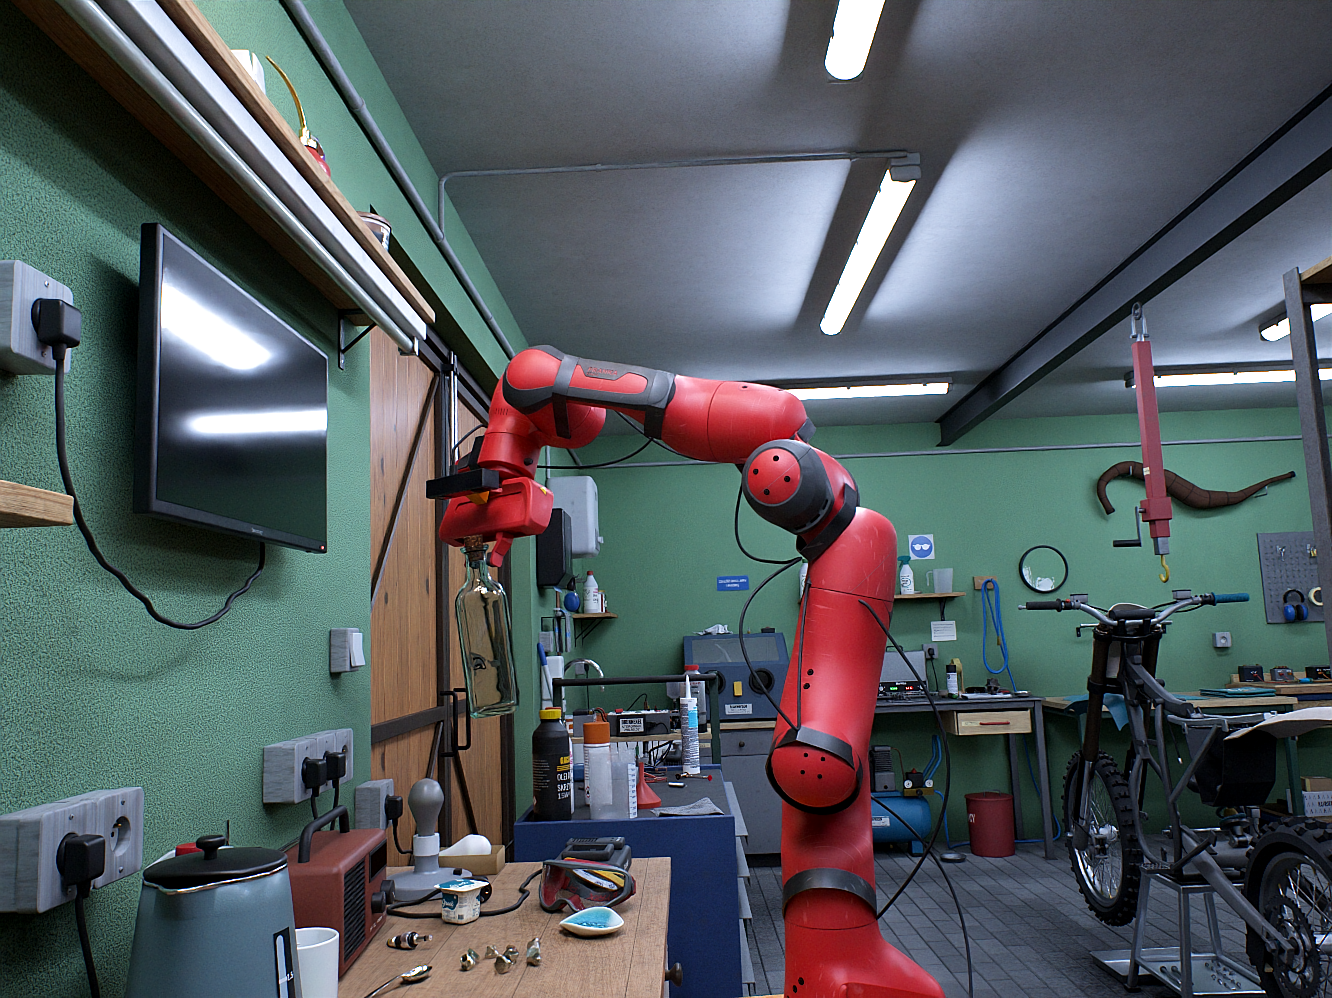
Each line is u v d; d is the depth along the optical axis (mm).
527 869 1829
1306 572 6398
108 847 1033
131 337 1214
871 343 4716
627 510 6547
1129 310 3827
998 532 6483
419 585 2967
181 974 838
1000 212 3271
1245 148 2889
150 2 999
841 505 1251
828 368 5135
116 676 1152
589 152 2760
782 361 4968
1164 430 6547
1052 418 6571
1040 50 2353
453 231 3048
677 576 6486
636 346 4615
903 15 2197
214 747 1382
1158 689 3654
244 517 1341
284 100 1734
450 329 3112
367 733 2041
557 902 1517
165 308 1155
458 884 1511
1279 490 6483
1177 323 4587
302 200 1397
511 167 2829
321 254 1517
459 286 3102
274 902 893
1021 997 3598
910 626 6418
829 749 1126
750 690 5882
